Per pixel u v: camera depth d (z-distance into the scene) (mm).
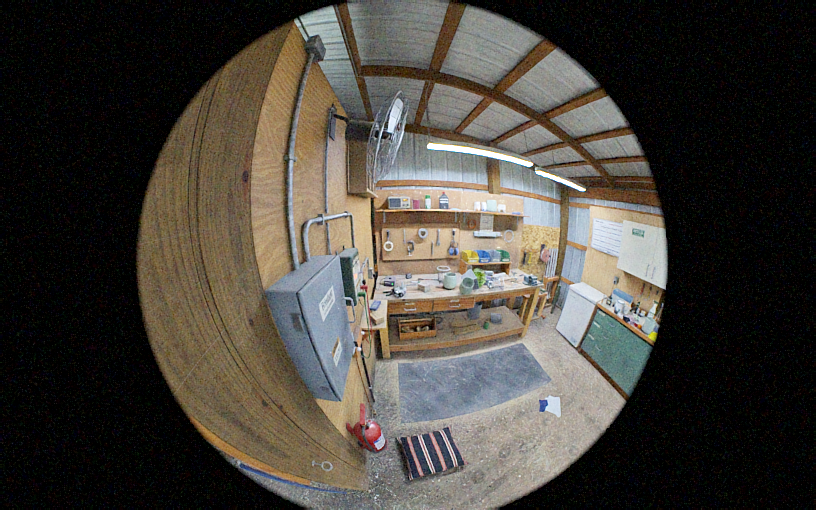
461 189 2430
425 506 352
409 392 1603
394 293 1888
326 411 482
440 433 984
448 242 2399
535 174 2334
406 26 400
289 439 219
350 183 1074
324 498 343
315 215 619
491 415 1149
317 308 395
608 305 1134
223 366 147
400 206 2140
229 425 96
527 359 1766
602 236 1505
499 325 2275
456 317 2604
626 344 667
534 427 819
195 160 99
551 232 2577
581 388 942
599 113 434
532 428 819
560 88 501
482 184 2357
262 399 209
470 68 747
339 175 890
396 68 843
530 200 2468
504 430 927
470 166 2318
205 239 151
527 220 2564
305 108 385
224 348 164
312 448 283
